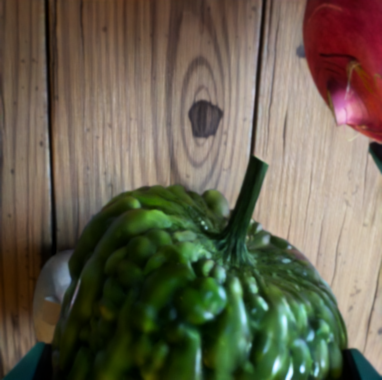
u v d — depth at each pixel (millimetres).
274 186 548
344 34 374
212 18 492
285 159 537
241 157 538
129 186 552
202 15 492
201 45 501
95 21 497
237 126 527
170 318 214
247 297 219
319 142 530
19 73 516
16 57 511
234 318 213
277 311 219
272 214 558
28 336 622
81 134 535
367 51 368
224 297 216
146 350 214
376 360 618
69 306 245
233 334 212
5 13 497
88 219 567
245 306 218
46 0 497
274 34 496
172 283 216
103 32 500
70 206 562
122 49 505
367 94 380
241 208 242
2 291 602
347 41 373
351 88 382
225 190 551
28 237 577
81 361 229
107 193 556
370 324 601
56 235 575
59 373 244
